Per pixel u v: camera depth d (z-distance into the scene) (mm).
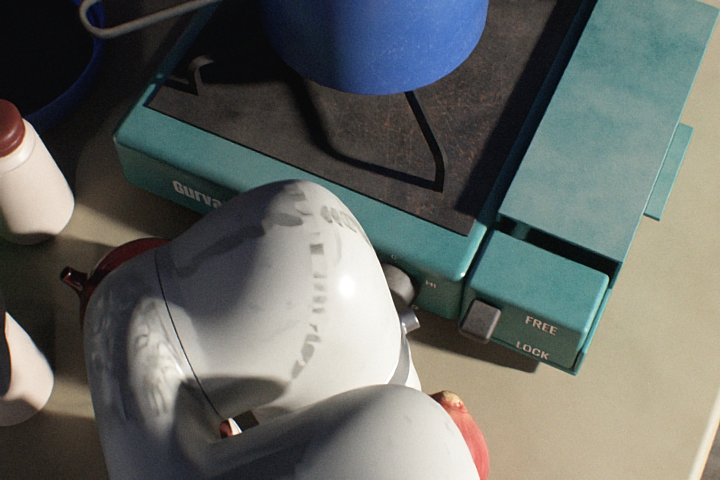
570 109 721
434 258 684
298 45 674
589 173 697
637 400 718
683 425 709
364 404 385
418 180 708
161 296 420
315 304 410
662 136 711
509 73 750
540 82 746
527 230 759
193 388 420
